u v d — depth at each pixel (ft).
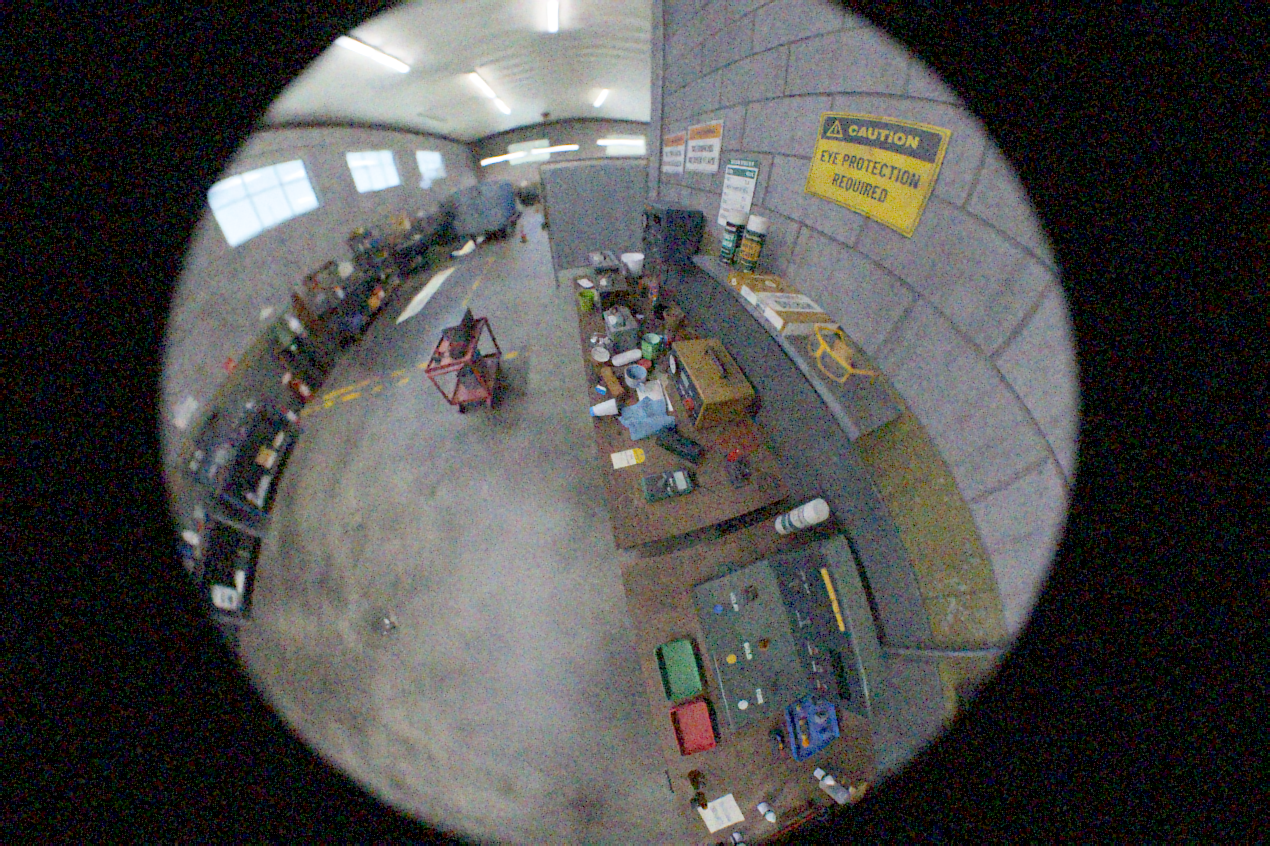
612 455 2.926
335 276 8.832
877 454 1.373
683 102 2.240
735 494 2.576
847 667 0.702
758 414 3.095
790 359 2.327
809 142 1.063
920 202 0.542
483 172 30.494
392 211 13.145
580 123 27.255
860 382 1.304
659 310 4.743
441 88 6.798
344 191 7.280
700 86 1.718
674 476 2.609
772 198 1.803
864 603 0.877
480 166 29.364
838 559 1.111
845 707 0.541
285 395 5.932
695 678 1.326
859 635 0.753
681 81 1.947
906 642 0.678
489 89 9.727
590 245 10.823
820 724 0.724
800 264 1.821
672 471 2.661
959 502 0.634
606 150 32.394
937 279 0.662
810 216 1.481
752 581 1.705
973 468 0.564
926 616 0.621
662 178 4.019
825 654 0.928
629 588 1.899
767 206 1.920
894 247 0.881
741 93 1.298
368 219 10.588
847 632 0.818
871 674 0.543
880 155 0.606
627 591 1.882
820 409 2.001
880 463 1.342
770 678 1.119
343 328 10.210
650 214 3.605
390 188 11.923
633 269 5.742
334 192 6.479
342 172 6.350
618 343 3.832
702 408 2.711
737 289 1.993
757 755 0.684
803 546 1.541
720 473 2.747
